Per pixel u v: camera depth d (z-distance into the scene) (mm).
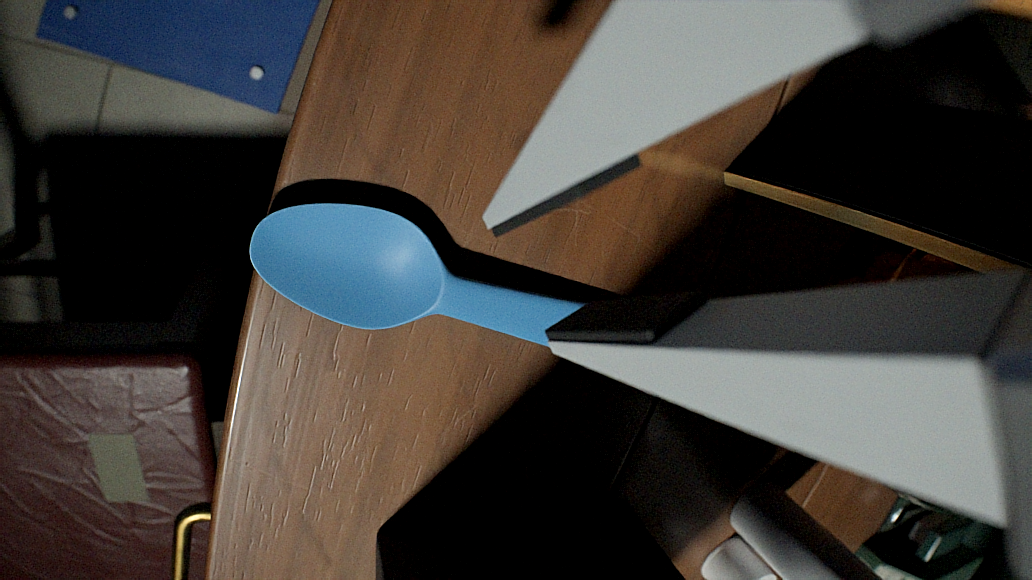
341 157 143
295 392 160
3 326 424
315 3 752
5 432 380
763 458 256
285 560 179
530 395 190
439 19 139
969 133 174
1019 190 123
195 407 443
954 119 193
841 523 323
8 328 422
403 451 180
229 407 154
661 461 227
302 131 137
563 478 210
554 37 152
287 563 179
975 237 108
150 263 646
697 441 232
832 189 151
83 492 424
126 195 751
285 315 151
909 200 133
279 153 820
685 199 186
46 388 386
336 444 170
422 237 150
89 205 733
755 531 244
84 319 781
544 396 193
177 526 227
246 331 149
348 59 135
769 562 235
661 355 66
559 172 66
